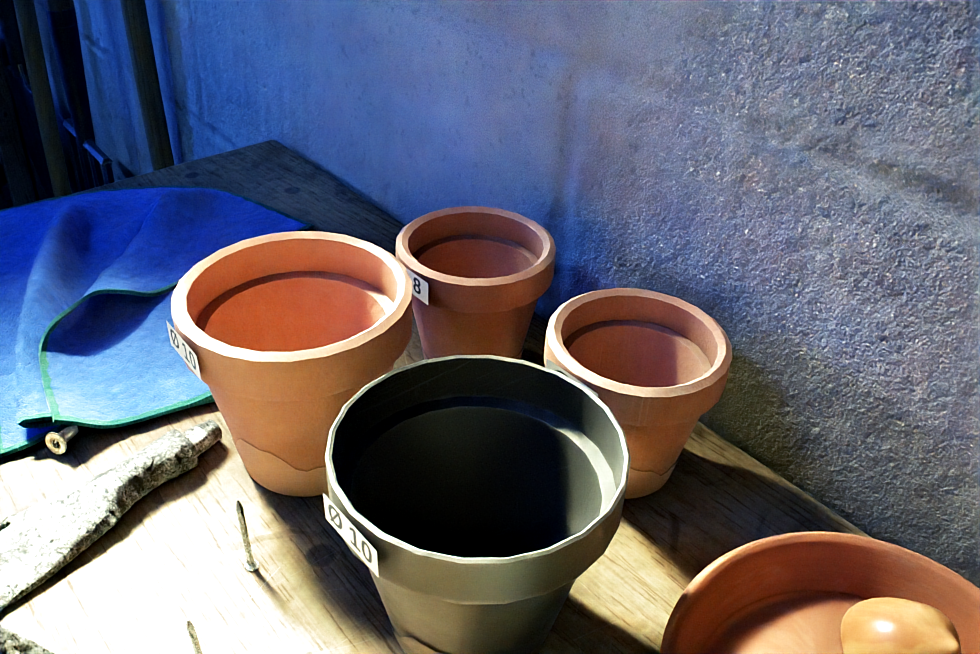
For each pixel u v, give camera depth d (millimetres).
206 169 661
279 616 327
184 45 827
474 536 352
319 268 401
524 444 330
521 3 442
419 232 446
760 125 356
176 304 340
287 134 710
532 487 334
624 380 411
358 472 300
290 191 632
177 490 380
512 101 475
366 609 332
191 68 832
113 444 402
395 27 537
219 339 375
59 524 348
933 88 293
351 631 323
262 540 358
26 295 464
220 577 341
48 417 395
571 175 458
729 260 394
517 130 479
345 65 600
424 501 338
